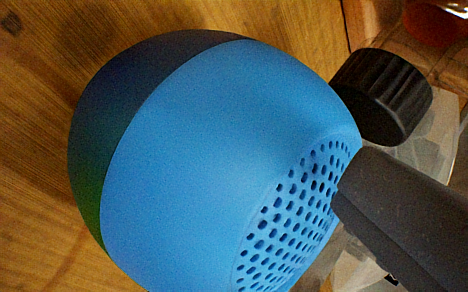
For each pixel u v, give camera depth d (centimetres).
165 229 8.2
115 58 10.6
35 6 9.8
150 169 8.2
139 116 8.6
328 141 9.3
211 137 8.1
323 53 20.2
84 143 9.5
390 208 5.4
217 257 8.1
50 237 13.0
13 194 11.4
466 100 48.0
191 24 13.4
